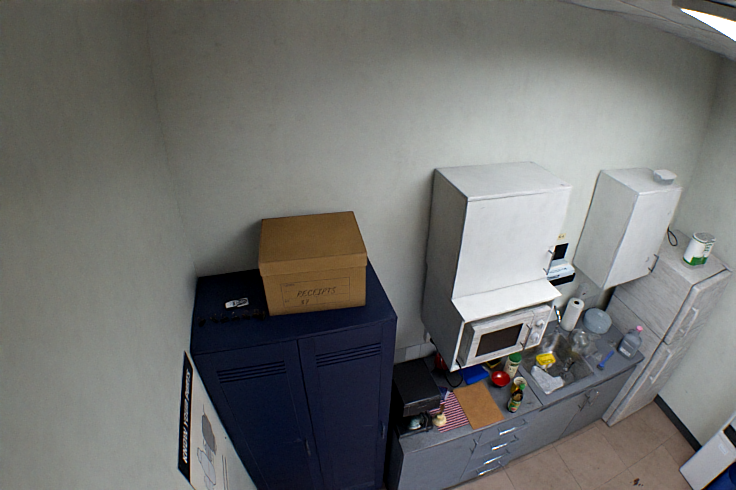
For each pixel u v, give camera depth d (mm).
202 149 1375
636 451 2505
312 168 1554
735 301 2105
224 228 1572
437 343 1956
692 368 2505
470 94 1577
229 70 1258
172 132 1304
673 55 1767
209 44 1188
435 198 1752
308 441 1774
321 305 1473
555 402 2092
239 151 1425
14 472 268
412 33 1374
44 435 365
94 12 651
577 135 1862
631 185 1864
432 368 2327
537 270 1817
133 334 801
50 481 336
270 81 1324
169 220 1297
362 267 1416
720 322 2244
